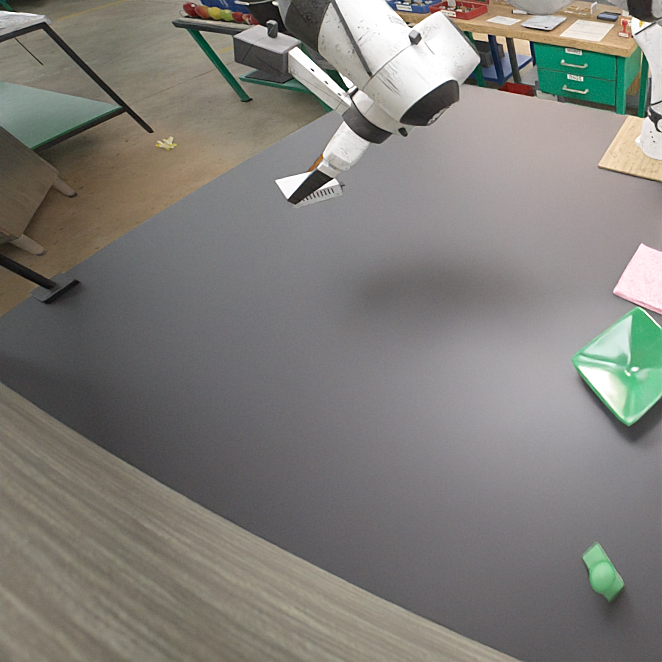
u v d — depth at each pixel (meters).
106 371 0.537
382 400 0.551
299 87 2.535
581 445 0.531
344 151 0.459
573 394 0.581
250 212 0.797
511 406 0.561
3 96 2.179
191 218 0.772
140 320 0.601
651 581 0.431
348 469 0.485
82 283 0.638
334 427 0.519
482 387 0.577
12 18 1.722
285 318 0.629
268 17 2.019
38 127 1.949
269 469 0.475
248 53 0.378
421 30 0.427
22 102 2.134
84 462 0.393
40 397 0.498
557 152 1.038
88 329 0.579
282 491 0.460
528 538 0.452
